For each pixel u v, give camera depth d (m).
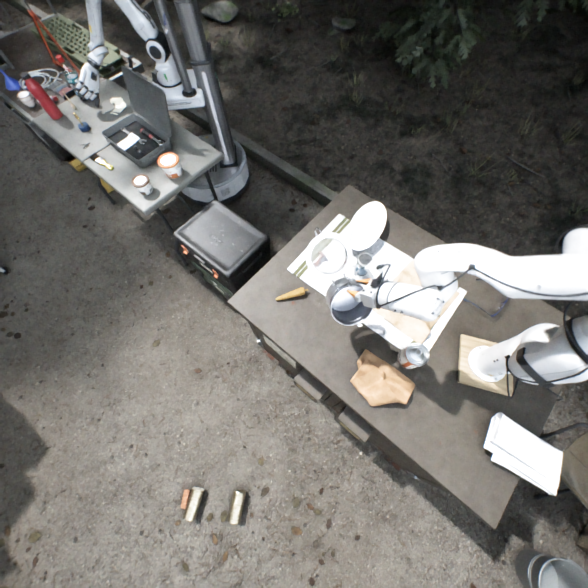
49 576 1.528
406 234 1.258
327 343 1.062
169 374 1.951
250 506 1.648
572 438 1.780
